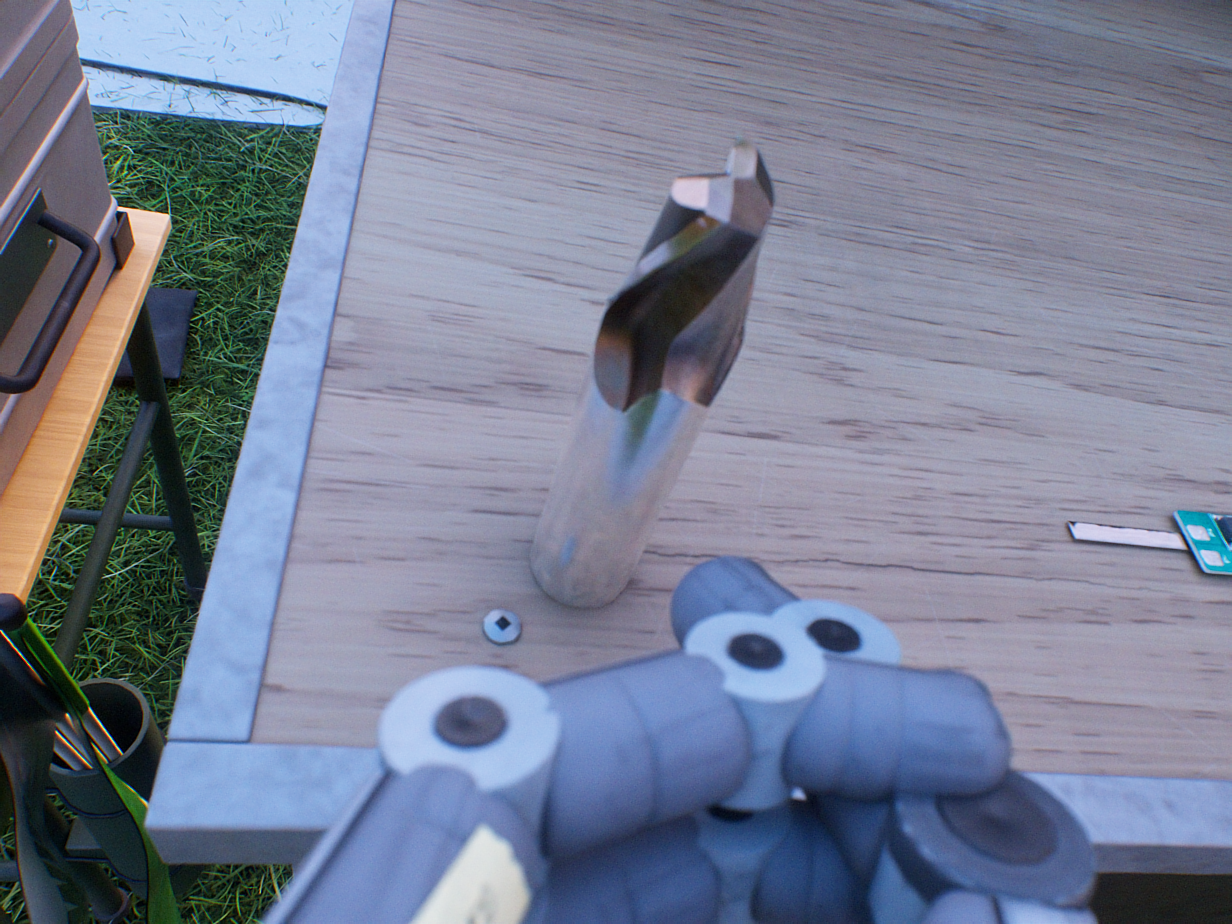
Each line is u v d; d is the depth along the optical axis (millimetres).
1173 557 218
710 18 334
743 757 81
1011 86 360
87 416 504
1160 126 370
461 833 65
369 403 189
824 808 93
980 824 79
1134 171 340
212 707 144
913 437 222
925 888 78
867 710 83
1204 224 327
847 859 90
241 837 137
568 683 81
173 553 950
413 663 157
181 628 901
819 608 111
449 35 284
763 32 337
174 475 769
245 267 1219
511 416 196
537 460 190
